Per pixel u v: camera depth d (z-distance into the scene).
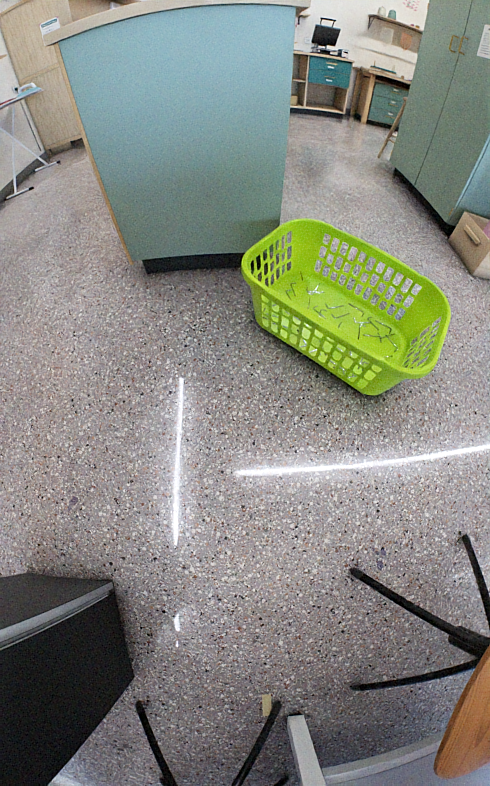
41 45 0.876
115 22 0.216
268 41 0.299
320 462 0.711
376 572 0.574
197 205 0.746
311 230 0.824
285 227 0.785
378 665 0.445
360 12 1.074
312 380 0.813
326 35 1.411
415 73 0.781
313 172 1.440
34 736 0.109
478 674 0.134
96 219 1.261
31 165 1.922
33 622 0.268
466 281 1.019
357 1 0.929
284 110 0.468
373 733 0.319
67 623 0.343
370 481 0.682
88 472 0.708
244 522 0.652
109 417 0.779
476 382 0.794
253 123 0.507
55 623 0.317
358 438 0.734
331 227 0.782
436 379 0.804
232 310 0.930
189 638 0.516
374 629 0.500
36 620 0.277
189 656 0.492
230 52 0.327
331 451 0.723
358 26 1.277
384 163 1.624
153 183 0.660
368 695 0.399
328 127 2.067
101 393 0.812
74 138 2.016
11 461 0.715
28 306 1.001
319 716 0.382
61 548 0.610
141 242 0.863
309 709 0.398
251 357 0.851
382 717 0.348
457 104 0.650
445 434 0.723
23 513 0.646
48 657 0.251
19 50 0.816
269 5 0.211
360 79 1.985
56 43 0.220
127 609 0.547
